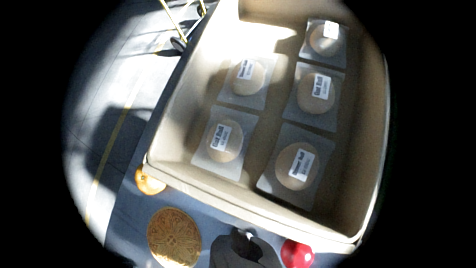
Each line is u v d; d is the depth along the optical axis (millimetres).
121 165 1317
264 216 166
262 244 176
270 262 136
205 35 243
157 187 260
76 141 1518
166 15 1679
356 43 277
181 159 289
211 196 183
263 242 184
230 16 300
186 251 258
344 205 191
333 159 241
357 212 157
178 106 237
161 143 225
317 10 270
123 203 307
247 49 319
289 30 312
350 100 256
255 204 175
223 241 180
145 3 1864
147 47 1600
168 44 1543
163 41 1570
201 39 239
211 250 155
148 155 209
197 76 261
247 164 266
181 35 1261
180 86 227
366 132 194
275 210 178
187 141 295
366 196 153
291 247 199
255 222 167
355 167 197
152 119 339
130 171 321
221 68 320
